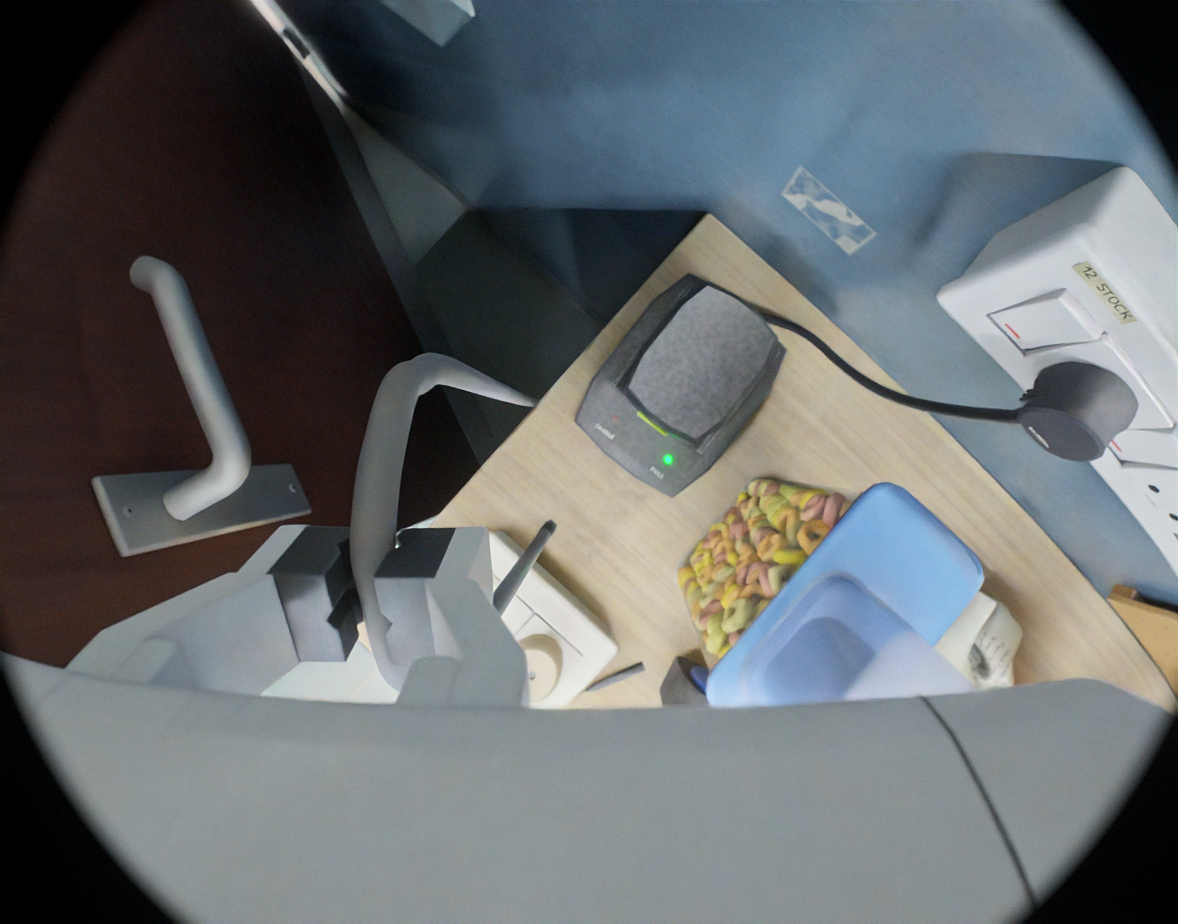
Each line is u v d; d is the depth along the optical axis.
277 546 0.088
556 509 0.427
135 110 0.392
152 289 0.273
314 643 0.087
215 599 0.074
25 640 0.171
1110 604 0.419
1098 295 0.161
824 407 0.423
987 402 0.347
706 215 0.425
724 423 0.363
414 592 0.083
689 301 0.335
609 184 0.530
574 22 0.335
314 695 1.292
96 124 0.332
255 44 0.802
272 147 0.694
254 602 0.079
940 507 0.421
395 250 1.172
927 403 0.291
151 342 0.323
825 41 0.215
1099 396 0.178
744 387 0.334
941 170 0.227
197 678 0.072
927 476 0.421
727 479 0.424
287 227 0.632
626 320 0.426
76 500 0.226
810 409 0.423
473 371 0.164
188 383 0.272
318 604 0.084
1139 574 0.345
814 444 0.423
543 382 1.279
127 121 0.376
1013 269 0.184
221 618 0.074
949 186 0.230
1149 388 0.170
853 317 0.396
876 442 0.422
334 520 0.450
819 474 0.423
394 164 1.286
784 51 0.236
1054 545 0.419
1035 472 0.365
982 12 0.153
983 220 0.231
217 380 0.279
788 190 0.328
